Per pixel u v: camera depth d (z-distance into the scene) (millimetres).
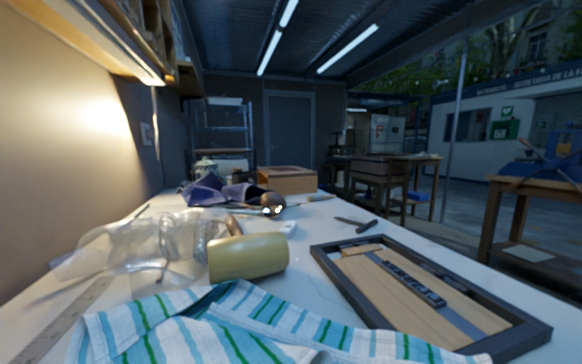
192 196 620
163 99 1085
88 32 312
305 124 4383
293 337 203
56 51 392
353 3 2096
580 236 2274
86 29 304
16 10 312
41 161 344
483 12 2128
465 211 3150
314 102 4356
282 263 288
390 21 2483
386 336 187
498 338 184
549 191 1333
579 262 1481
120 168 597
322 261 312
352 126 7927
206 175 717
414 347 172
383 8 2096
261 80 3962
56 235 362
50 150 363
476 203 3556
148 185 796
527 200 1719
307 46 2993
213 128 1849
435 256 348
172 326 203
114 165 566
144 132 770
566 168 1264
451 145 2497
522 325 197
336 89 4450
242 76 3848
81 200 430
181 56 965
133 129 701
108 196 527
